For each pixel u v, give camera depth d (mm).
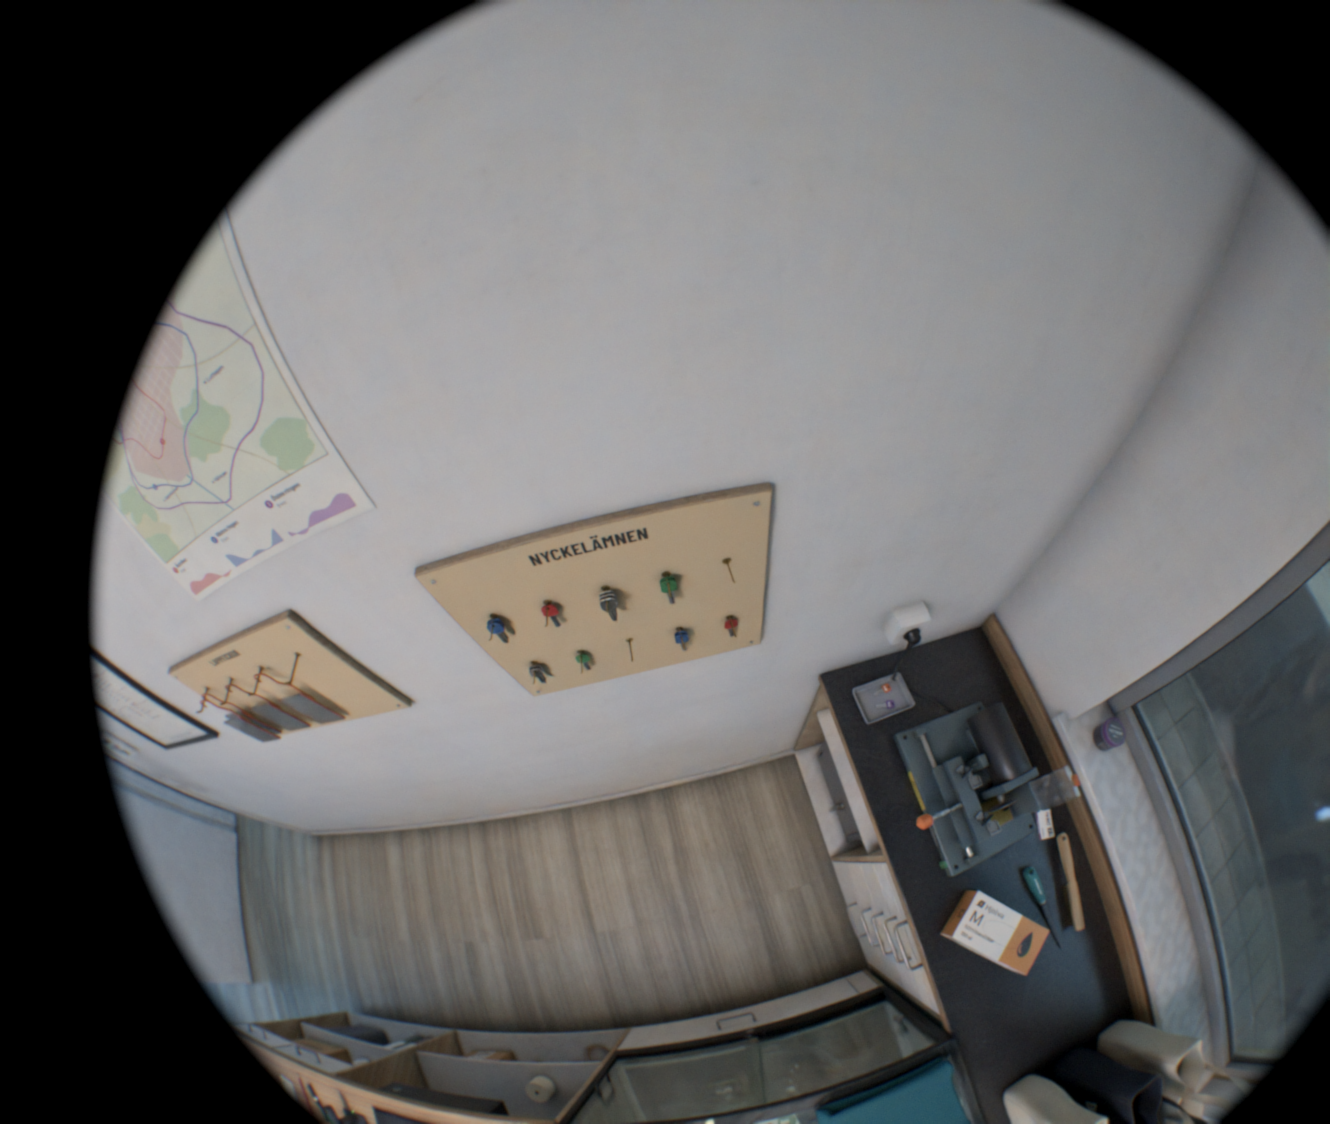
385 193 127
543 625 591
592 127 157
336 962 1014
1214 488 468
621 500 472
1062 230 280
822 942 1460
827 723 1346
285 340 162
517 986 1224
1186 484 523
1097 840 826
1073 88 128
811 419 455
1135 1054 414
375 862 1382
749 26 108
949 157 218
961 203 259
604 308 287
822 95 167
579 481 430
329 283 154
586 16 74
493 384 304
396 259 174
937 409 485
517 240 211
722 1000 1307
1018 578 1024
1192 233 249
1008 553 883
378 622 474
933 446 541
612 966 1345
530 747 1015
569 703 863
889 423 488
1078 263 316
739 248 275
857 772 997
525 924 1389
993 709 937
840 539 664
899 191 248
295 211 87
